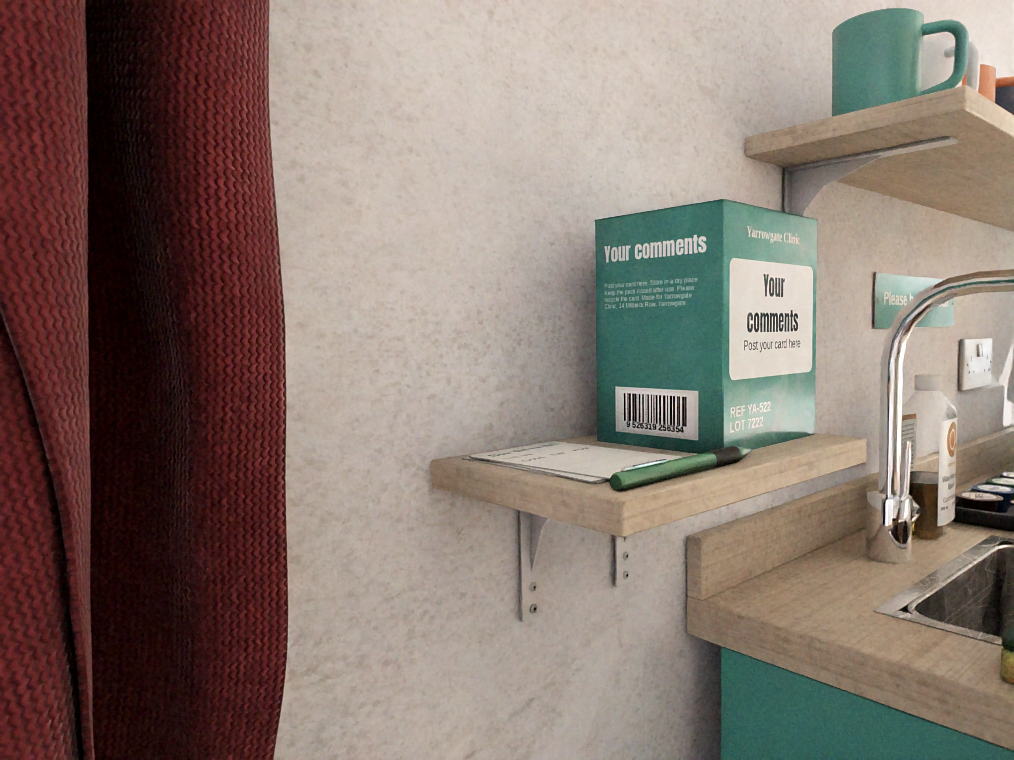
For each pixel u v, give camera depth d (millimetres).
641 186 631
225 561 327
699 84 681
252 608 333
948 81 659
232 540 325
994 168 807
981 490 982
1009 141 689
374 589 468
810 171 773
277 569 334
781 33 776
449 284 498
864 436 956
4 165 225
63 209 241
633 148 622
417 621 492
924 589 700
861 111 645
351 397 452
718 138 706
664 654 680
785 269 532
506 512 541
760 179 760
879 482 800
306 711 440
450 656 512
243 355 314
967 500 943
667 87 649
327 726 450
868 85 670
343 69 439
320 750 447
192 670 337
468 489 459
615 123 605
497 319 528
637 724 657
